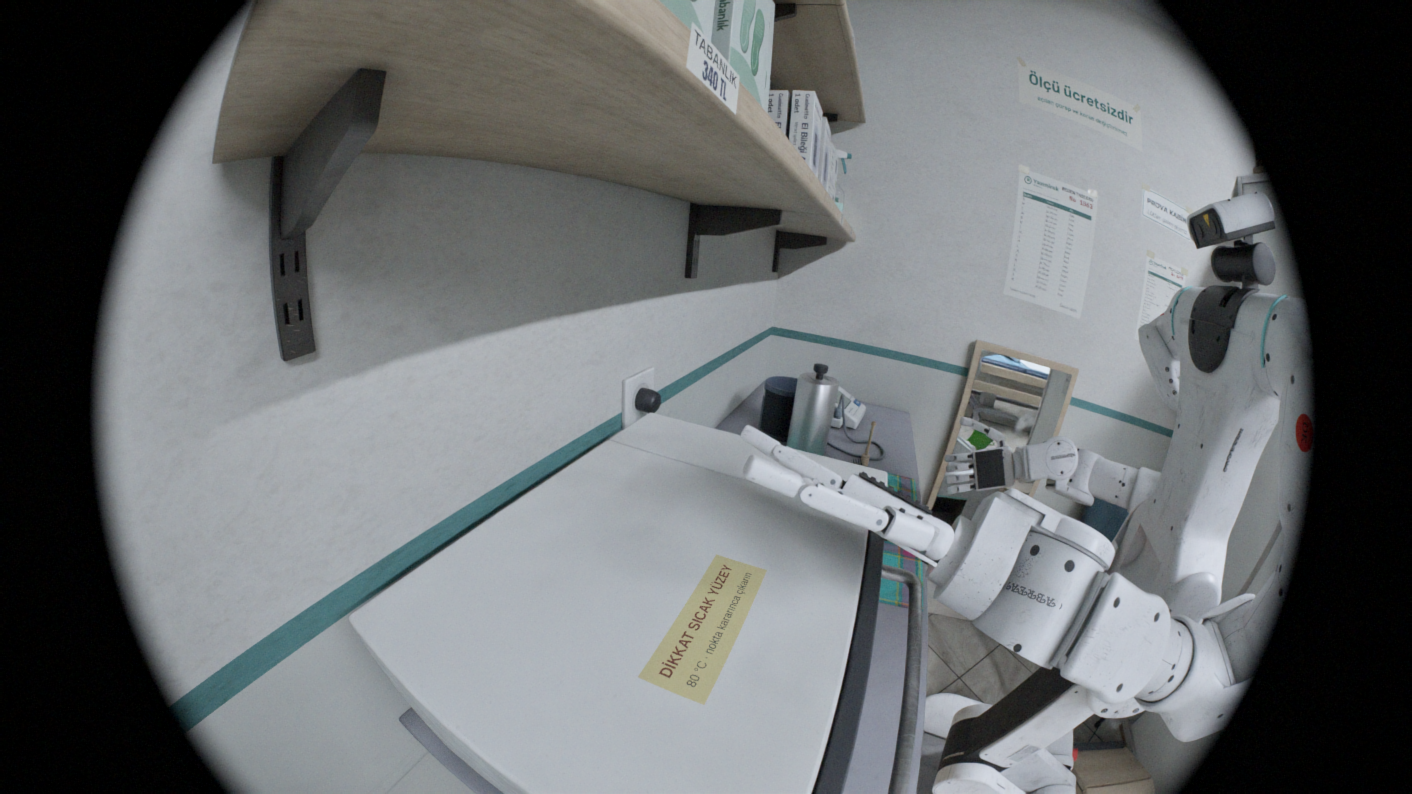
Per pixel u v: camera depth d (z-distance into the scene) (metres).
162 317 0.083
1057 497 1.119
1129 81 0.524
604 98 0.158
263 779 0.101
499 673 0.181
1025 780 0.488
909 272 1.146
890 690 0.384
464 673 0.174
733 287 0.950
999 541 0.214
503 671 0.182
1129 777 0.368
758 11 0.288
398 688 0.197
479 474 0.379
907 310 1.187
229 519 0.141
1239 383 0.157
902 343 1.227
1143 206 0.687
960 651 1.260
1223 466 0.191
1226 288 0.180
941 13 0.759
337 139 0.091
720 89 0.158
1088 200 0.793
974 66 0.800
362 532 0.255
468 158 0.257
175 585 0.089
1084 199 0.799
